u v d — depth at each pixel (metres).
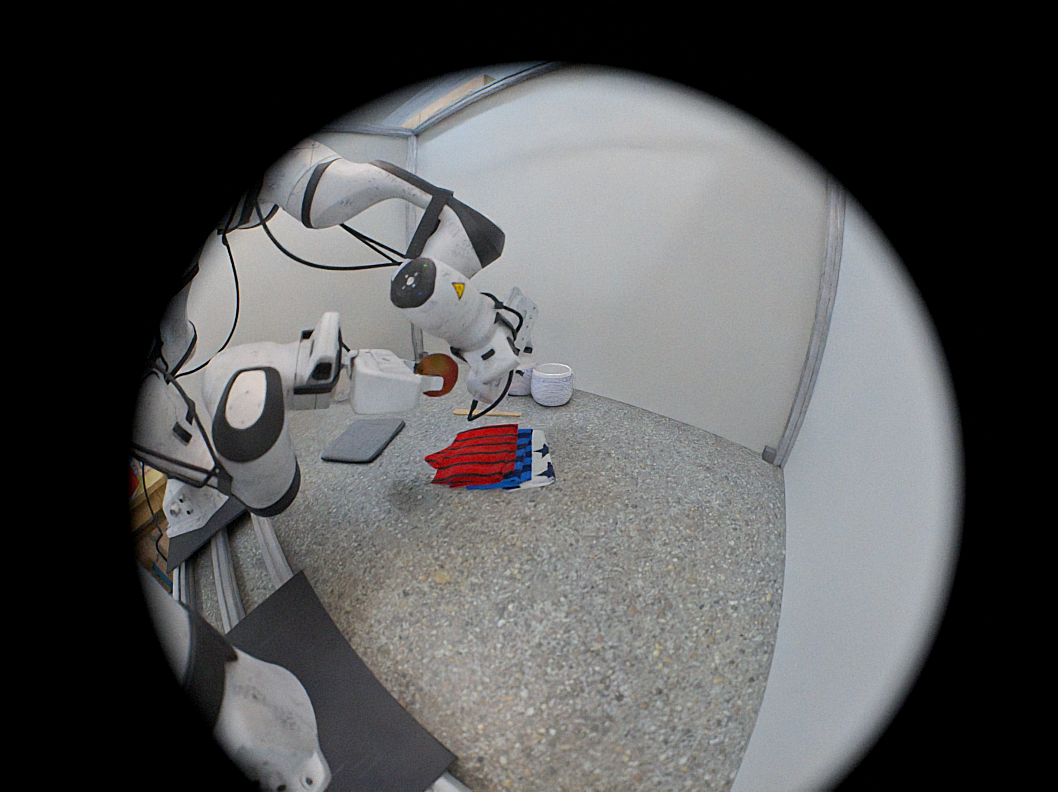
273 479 0.238
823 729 0.100
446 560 0.375
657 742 0.201
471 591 0.342
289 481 0.278
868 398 0.200
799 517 0.364
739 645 0.272
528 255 0.666
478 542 0.401
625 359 0.693
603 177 0.442
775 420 0.540
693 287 0.505
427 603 0.324
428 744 0.173
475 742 0.205
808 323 0.390
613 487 0.494
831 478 0.279
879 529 0.144
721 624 0.298
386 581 0.341
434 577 0.353
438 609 0.319
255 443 0.190
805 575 0.269
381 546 0.385
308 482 0.491
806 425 0.444
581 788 0.171
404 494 0.472
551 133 0.405
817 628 0.188
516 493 0.480
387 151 0.510
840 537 0.213
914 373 0.111
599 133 0.364
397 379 0.286
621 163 0.400
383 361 0.343
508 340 0.401
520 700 0.243
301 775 0.111
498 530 0.419
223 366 0.181
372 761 0.149
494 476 0.474
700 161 0.315
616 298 0.618
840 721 0.090
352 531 0.402
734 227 0.374
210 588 0.264
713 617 0.306
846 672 0.114
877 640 0.098
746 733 0.188
